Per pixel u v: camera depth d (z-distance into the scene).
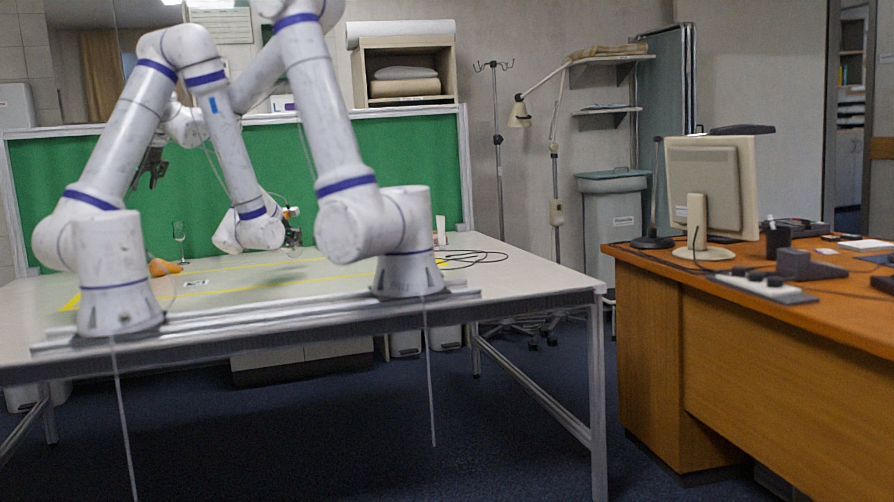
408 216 1.801
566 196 4.183
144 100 1.907
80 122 3.271
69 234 1.695
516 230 4.130
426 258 1.876
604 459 2.105
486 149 4.006
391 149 3.092
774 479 2.122
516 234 4.134
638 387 2.416
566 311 3.928
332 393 3.247
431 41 3.446
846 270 1.791
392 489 2.337
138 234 1.709
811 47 4.289
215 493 2.388
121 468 2.623
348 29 3.358
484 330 4.091
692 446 2.190
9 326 1.962
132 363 1.658
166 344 1.691
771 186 4.359
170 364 1.718
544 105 4.059
